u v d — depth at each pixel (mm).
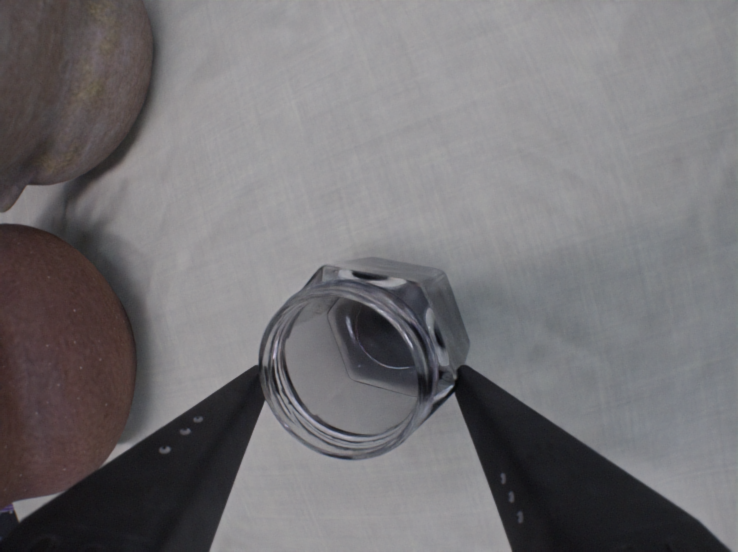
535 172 167
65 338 177
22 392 154
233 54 214
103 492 68
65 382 172
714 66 132
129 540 56
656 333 153
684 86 138
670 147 144
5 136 146
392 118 186
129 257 256
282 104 205
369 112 190
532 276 171
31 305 167
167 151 236
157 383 258
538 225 168
